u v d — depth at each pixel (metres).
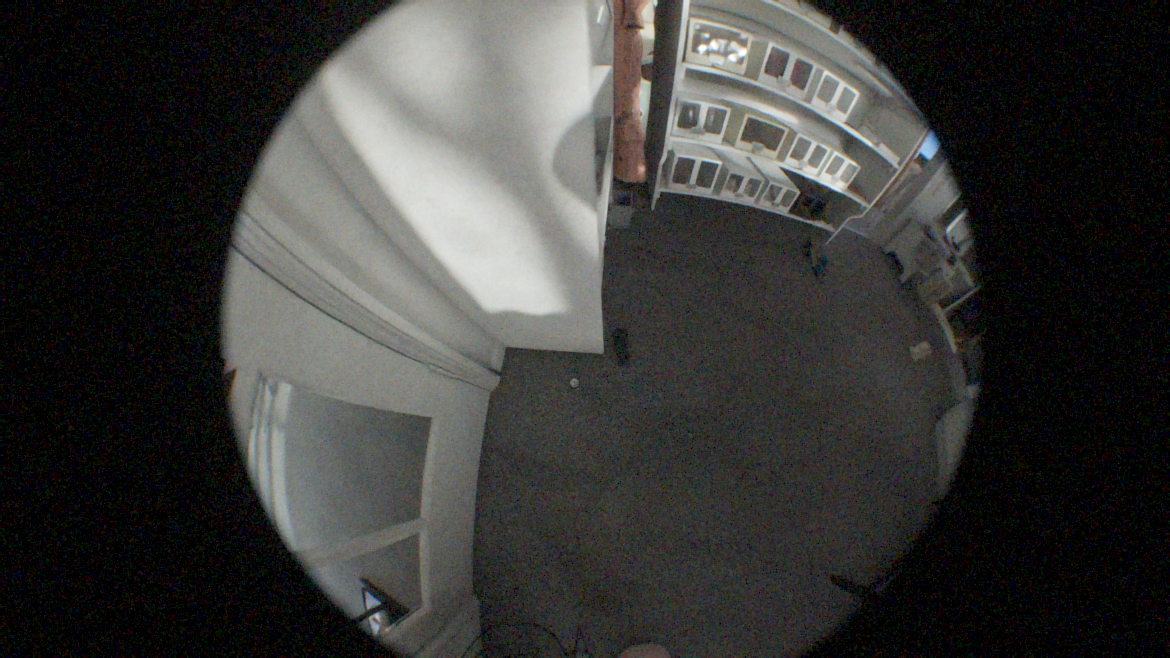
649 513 0.525
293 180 0.082
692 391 0.686
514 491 0.554
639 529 0.503
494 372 0.709
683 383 0.700
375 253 0.249
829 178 0.631
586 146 0.176
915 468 0.371
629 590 0.407
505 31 0.074
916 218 0.698
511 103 0.133
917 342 0.694
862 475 0.461
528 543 0.480
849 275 0.931
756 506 0.500
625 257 0.941
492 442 0.621
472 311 0.521
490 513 0.517
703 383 0.697
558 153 0.183
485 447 0.612
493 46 0.084
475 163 0.185
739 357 0.731
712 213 1.102
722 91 0.674
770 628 0.245
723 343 0.757
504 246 0.310
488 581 0.402
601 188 0.299
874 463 0.468
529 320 0.548
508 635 0.298
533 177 0.208
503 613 0.346
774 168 0.924
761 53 0.321
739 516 0.493
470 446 0.543
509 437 0.630
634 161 0.677
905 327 0.752
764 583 0.358
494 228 0.276
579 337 0.630
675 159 0.828
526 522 0.511
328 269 0.161
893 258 1.083
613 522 0.516
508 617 0.339
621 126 0.588
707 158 0.803
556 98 0.133
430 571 0.261
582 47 0.093
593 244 0.303
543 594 0.397
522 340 0.690
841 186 0.633
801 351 0.729
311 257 0.133
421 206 0.227
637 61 0.398
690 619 0.333
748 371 0.707
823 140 0.614
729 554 0.436
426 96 0.107
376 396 0.262
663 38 0.493
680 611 0.354
